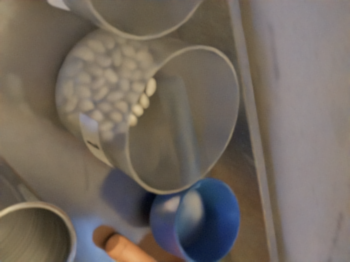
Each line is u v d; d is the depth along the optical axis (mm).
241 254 731
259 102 566
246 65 505
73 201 522
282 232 686
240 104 533
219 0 466
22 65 434
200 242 622
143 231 609
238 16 474
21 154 462
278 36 488
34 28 430
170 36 537
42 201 329
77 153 505
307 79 492
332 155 527
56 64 456
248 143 562
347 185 536
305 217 626
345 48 437
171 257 663
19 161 463
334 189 555
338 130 500
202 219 636
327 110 496
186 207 625
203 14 493
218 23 485
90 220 546
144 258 577
